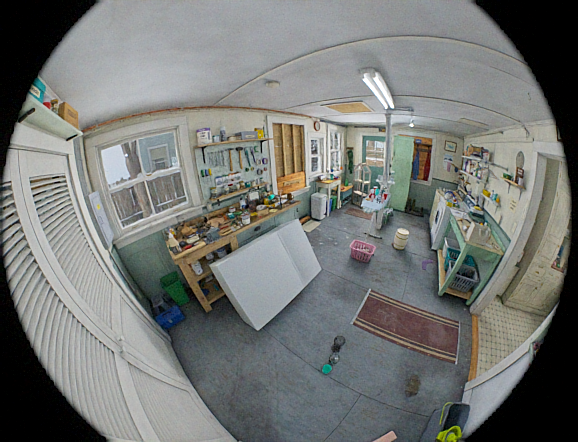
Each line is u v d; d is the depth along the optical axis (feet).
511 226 2.044
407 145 10.392
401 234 7.814
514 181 1.706
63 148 0.949
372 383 2.659
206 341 4.281
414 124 8.822
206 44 1.585
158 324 4.003
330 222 12.013
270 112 7.386
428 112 5.026
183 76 2.462
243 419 1.983
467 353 1.916
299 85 4.358
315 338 4.460
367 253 7.245
